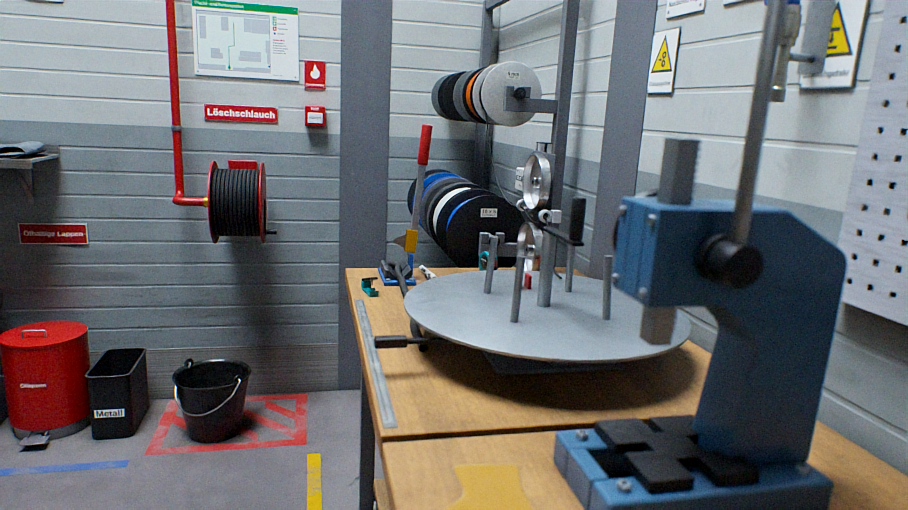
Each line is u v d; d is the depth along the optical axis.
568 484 0.822
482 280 1.458
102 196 2.644
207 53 2.596
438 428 0.957
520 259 1.153
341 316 2.999
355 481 2.346
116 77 2.548
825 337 0.777
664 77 1.508
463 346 1.298
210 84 2.632
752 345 0.764
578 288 1.433
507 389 1.106
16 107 2.495
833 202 1.029
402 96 2.819
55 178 2.587
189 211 2.734
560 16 2.147
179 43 2.569
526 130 2.487
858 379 0.983
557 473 0.854
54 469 2.319
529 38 2.450
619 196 1.734
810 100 1.075
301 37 2.668
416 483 0.814
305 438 2.627
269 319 2.928
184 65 2.593
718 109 1.318
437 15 2.768
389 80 2.786
